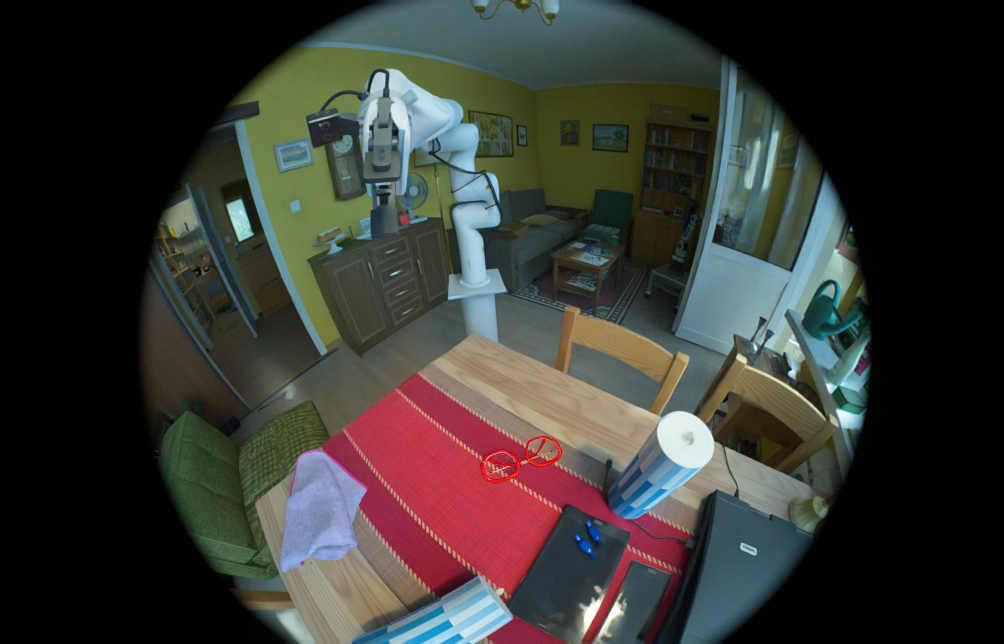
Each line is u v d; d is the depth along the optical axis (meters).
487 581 0.274
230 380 1.687
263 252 2.325
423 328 2.128
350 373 1.727
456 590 0.230
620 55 1.326
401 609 0.232
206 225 1.494
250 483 0.728
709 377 1.478
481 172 0.694
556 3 0.541
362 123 0.216
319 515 0.312
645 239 2.830
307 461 0.414
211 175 1.466
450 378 0.607
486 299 1.007
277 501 0.338
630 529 0.314
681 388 1.438
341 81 1.051
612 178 2.855
